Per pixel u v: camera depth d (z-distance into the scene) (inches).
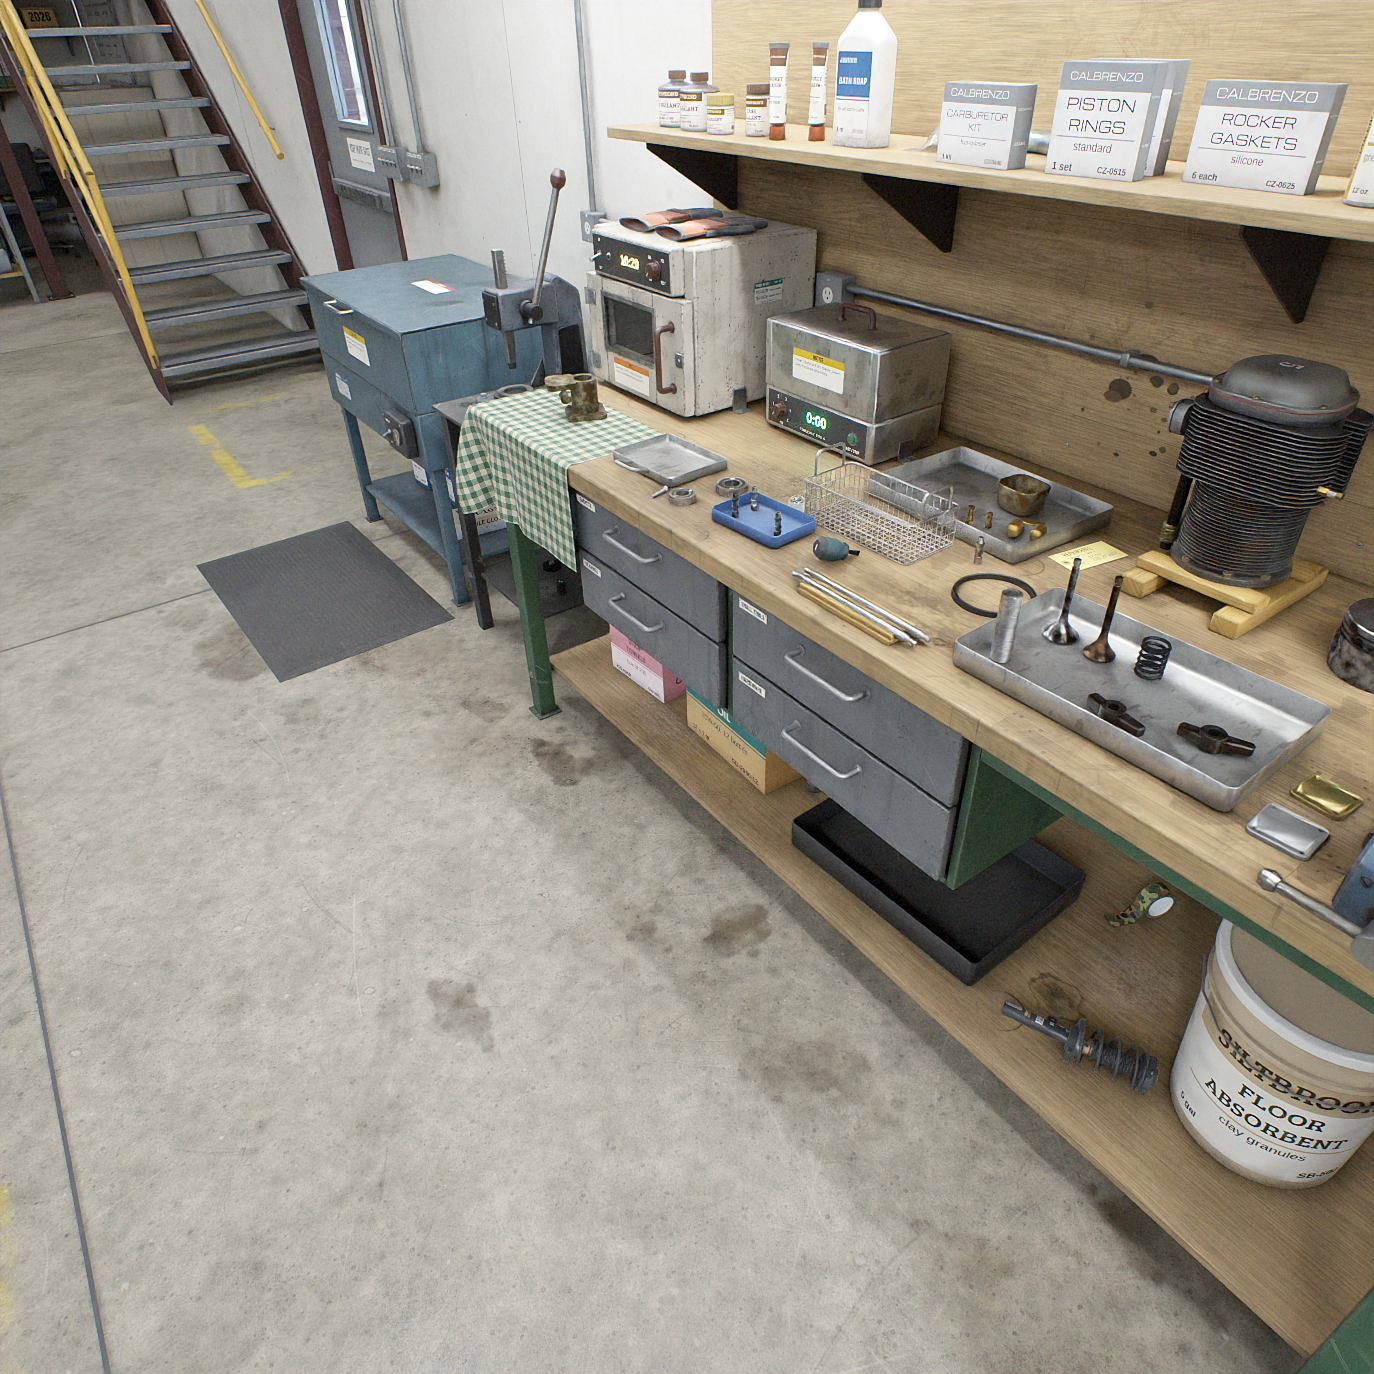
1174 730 47.26
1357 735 46.68
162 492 164.62
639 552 73.87
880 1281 60.17
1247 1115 55.82
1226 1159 58.79
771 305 83.22
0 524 155.59
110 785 101.37
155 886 89.31
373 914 85.86
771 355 79.11
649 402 88.92
